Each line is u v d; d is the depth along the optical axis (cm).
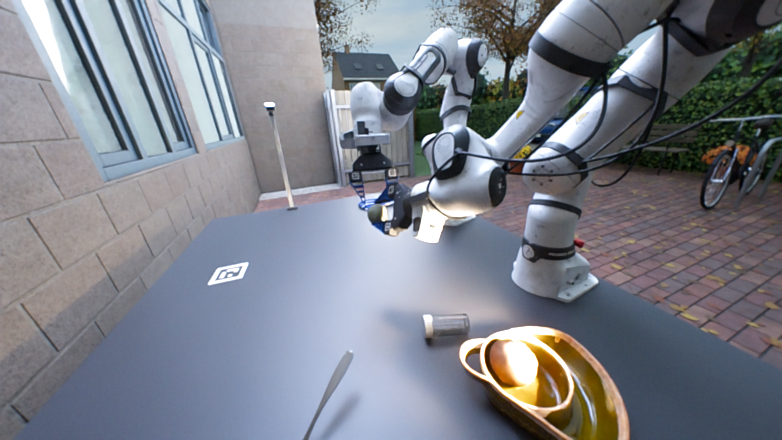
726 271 188.7
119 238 105.2
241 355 52.6
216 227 122.2
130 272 107.5
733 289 170.4
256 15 398.7
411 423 39.1
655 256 212.4
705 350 47.7
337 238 103.0
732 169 294.5
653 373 44.2
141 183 127.3
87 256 89.1
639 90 41.3
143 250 118.5
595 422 37.0
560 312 58.7
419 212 50.2
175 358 52.8
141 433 39.9
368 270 79.7
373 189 470.6
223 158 280.9
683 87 39.6
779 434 35.3
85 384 48.4
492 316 58.7
